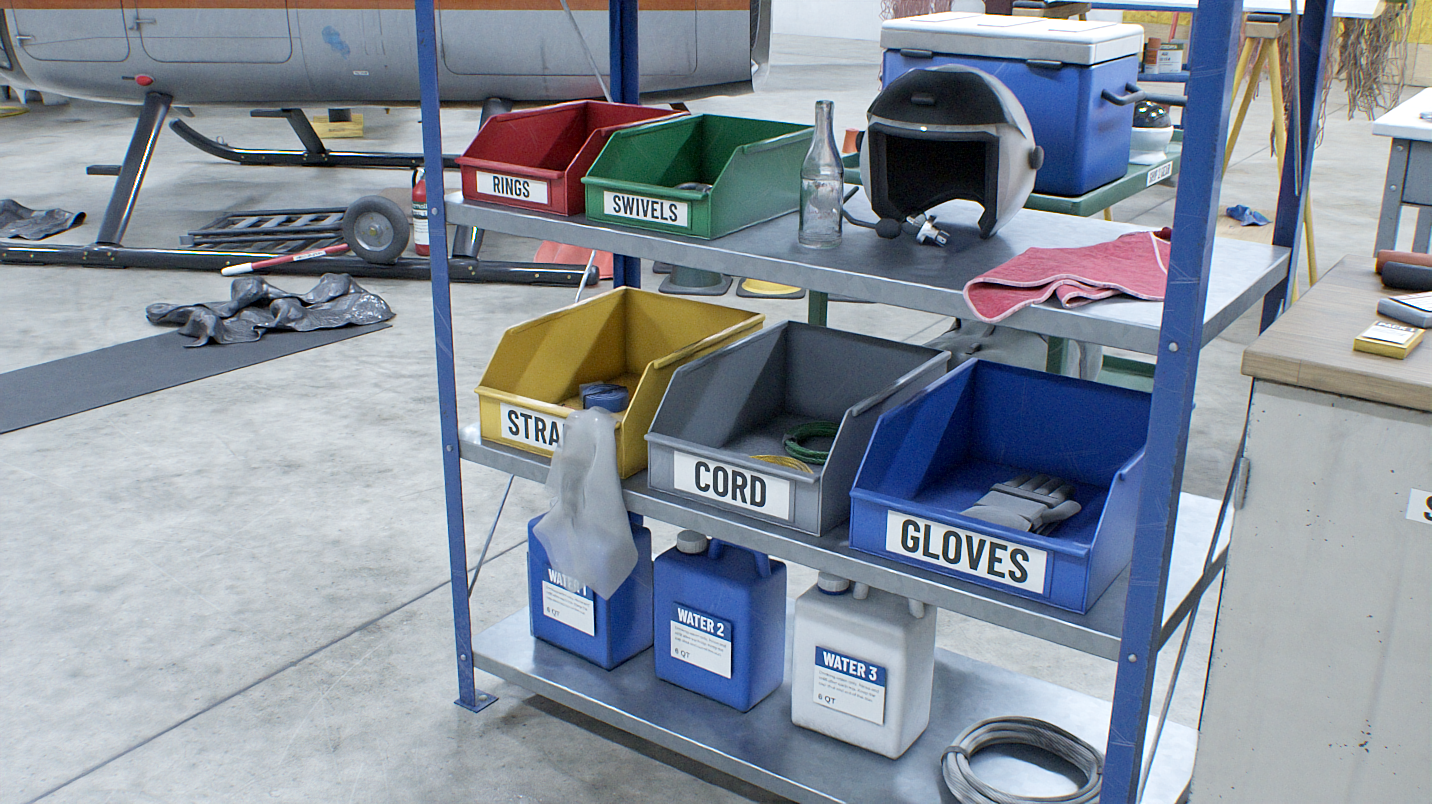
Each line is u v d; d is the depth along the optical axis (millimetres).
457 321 4689
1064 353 2669
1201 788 1683
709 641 2236
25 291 5028
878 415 2038
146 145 5525
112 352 4346
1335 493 1488
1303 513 1515
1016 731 2162
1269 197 6710
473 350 4397
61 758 2316
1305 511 1513
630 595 2360
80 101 9610
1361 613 1508
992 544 1792
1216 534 1867
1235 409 3935
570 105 2324
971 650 2680
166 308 4589
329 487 3390
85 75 5608
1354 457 1466
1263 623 1578
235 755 2335
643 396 2143
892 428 1957
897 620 2072
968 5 12893
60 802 2202
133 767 2297
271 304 4567
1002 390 2164
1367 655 1517
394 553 3057
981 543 1801
